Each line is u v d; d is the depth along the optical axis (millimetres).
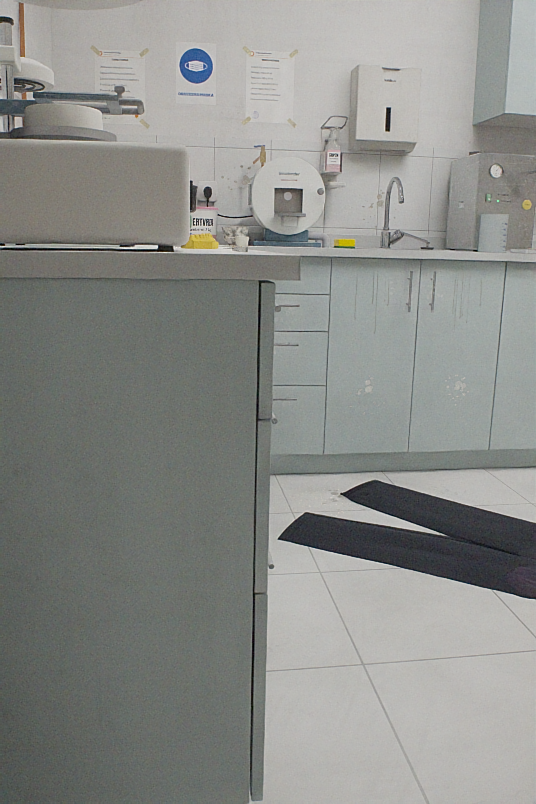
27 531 866
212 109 2947
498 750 1267
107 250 909
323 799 1147
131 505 878
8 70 1327
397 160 3105
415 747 1274
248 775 998
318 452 2731
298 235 2792
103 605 904
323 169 2998
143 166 820
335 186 2963
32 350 817
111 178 818
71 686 924
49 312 810
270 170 2705
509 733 1313
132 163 818
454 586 1897
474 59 3054
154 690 944
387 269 2604
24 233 818
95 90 2862
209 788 994
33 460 847
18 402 828
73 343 822
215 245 1345
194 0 2837
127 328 827
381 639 1633
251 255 818
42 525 867
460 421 2790
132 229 835
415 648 1597
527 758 1246
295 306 2551
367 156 3082
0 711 918
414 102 2939
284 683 1460
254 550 927
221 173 3010
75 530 875
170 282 822
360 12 2940
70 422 843
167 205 835
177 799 991
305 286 2574
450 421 2784
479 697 1422
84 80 2848
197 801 996
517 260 2638
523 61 2772
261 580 930
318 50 2952
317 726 1328
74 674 921
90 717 939
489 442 2833
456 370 2737
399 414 2745
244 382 863
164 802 989
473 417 2794
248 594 930
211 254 812
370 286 2610
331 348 2643
